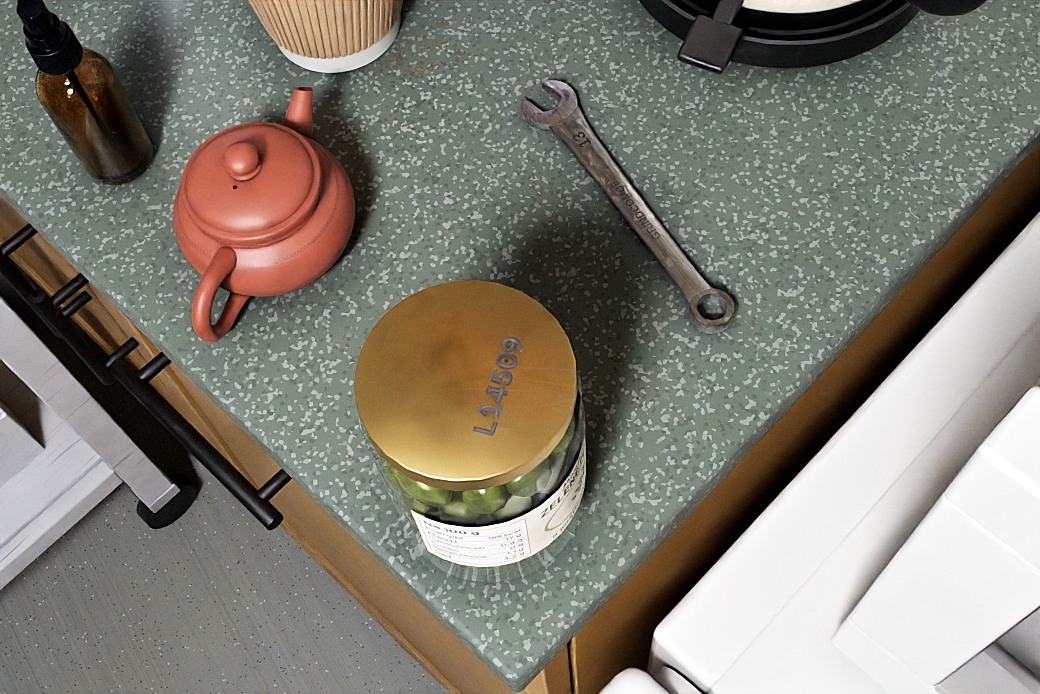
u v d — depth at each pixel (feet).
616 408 1.980
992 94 2.196
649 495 1.917
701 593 2.015
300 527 4.195
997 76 2.212
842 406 2.656
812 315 2.032
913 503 2.061
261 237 1.936
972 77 2.214
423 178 2.179
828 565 2.024
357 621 4.847
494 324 1.556
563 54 2.278
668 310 2.048
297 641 4.825
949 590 1.450
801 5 2.141
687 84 2.236
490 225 2.133
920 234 2.085
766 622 1.992
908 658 1.713
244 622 4.866
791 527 2.053
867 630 1.754
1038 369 2.150
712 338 2.023
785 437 2.328
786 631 1.983
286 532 5.013
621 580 1.917
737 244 2.094
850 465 2.093
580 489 1.765
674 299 2.056
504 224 2.132
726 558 2.040
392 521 1.919
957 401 2.132
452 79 2.266
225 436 3.743
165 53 2.323
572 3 2.326
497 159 2.188
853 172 2.143
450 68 2.276
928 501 2.061
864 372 2.570
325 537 3.688
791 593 2.009
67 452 4.422
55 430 4.460
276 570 4.948
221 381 2.033
